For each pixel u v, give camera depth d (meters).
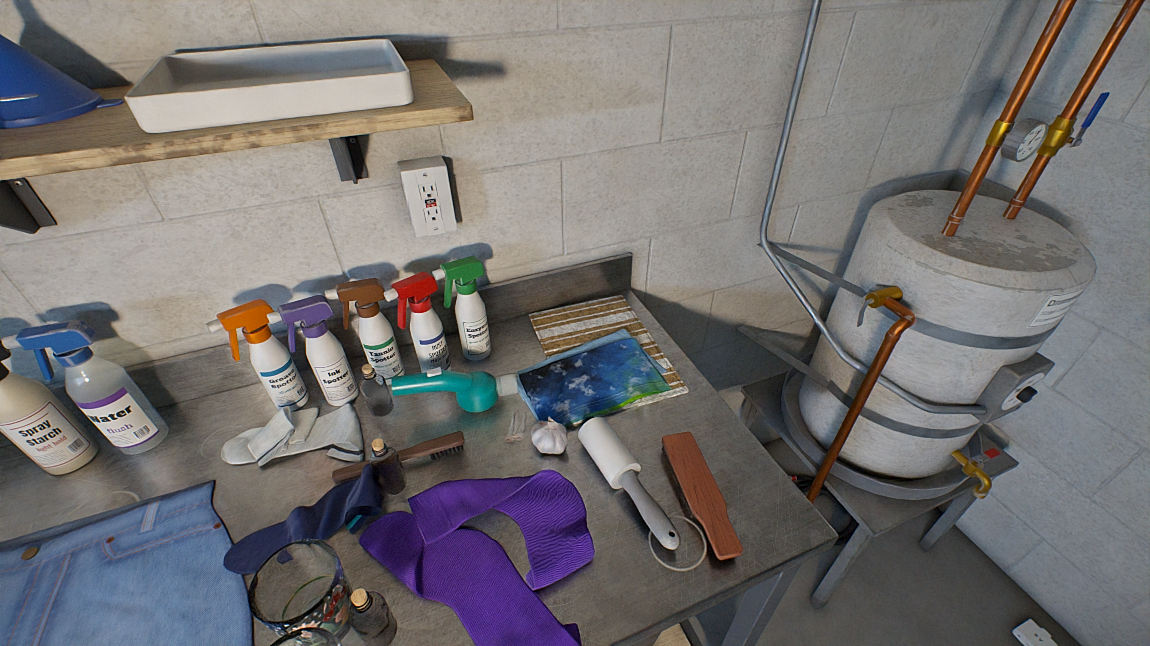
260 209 0.776
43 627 0.606
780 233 1.269
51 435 0.742
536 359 0.978
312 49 0.657
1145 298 1.109
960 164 1.391
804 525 0.718
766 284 1.367
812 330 1.592
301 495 0.752
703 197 1.104
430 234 0.858
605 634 0.610
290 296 0.874
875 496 1.244
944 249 0.967
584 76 0.850
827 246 1.374
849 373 1.189
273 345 0.808
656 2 0.825
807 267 1.171
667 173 1.030
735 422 0.860
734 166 1.087
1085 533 1.329
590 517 0.727
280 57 0.649
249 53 0.635
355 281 0.818
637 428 0.850
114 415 0.755
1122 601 1.289
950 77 1.183
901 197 1.138
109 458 0.802
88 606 0.626
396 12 0.698
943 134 1.291
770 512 0.733
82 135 0.495
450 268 0.846
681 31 0.869
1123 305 1.146
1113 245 1.137
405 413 0.874
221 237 0.777
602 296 1.135
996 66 1.221
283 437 0.814
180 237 0.756
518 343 1.013
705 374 1.504
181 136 0.494
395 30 0.710
